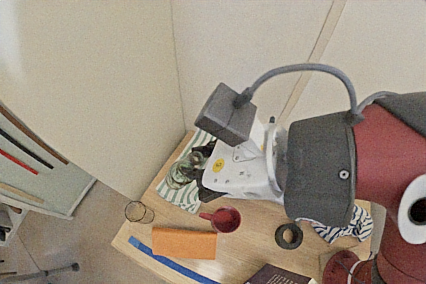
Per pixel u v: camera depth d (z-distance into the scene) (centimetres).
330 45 20.9
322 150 8.9
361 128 7.1
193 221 45.3
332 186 7.8
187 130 70.9
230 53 33.1
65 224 101.6
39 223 96.1
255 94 40.1
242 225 44.8
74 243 93.4
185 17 28.6
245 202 49.4
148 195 49.5
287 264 36.8
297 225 44.2
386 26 11.6
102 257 91.2
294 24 21.3
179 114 58.3
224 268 36.9
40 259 76.4
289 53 26.8
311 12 17.8
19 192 54.4
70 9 10.9
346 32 17.2
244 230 43.9
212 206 48.4
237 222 40.2
